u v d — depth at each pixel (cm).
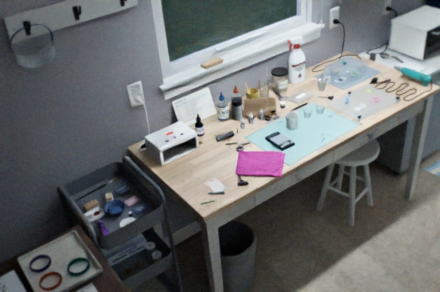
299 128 239.1
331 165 282.8
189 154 229.5
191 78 241.3
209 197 203.8
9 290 164.0
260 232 291.8
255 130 241.2
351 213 285.5
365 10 300.3
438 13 305.3
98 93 218.6
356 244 277.8
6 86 193.3
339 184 309.6
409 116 261.4
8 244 224.2
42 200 224.9
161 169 222.0
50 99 206.5
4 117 198.1
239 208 210.8
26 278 167.8
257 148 228.9
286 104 258.7
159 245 236.4
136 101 229.6
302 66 271.4
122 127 233.7
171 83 236.5
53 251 176.8
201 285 263.5
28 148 210.0
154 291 249.8
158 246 236.8
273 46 264.1
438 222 286.0
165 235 282.1
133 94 229.4
